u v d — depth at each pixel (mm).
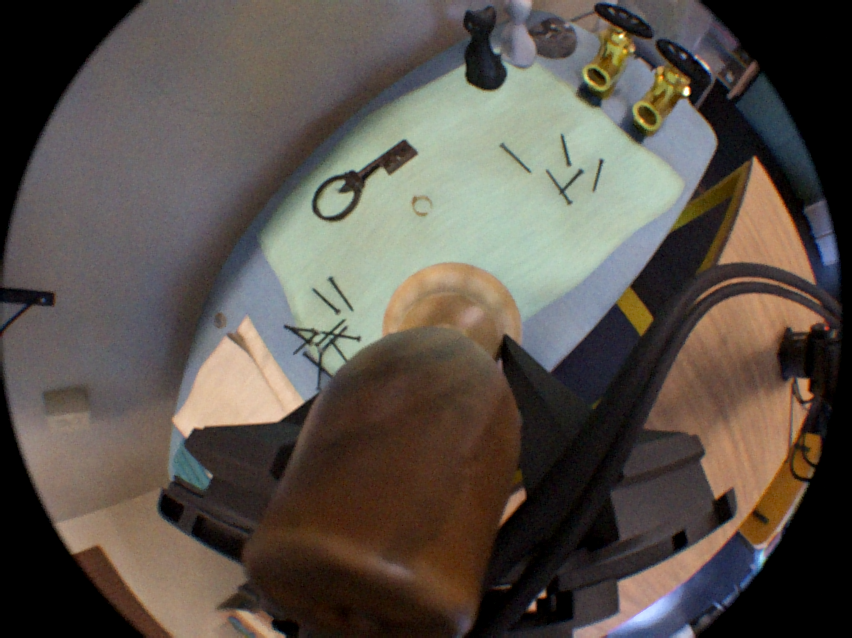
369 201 281
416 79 277
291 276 298
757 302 156
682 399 185
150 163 180
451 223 261
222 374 303
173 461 359
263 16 135
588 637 165
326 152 298
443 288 132
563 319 236
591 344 787
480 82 244
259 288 309
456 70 266
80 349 204
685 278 902
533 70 244
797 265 119
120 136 120
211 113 200
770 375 142
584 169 232
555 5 291
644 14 118
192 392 296
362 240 280
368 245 278
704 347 181
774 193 131
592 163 230
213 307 330
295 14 156
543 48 227
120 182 158
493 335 109
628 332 758
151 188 204
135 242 229
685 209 374
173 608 298
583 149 232
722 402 169
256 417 301
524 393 87
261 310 307
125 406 366
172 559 515
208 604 458
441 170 265
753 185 149
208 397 292
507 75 251
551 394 75
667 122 202
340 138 295
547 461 68
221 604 508
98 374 261
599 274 229
